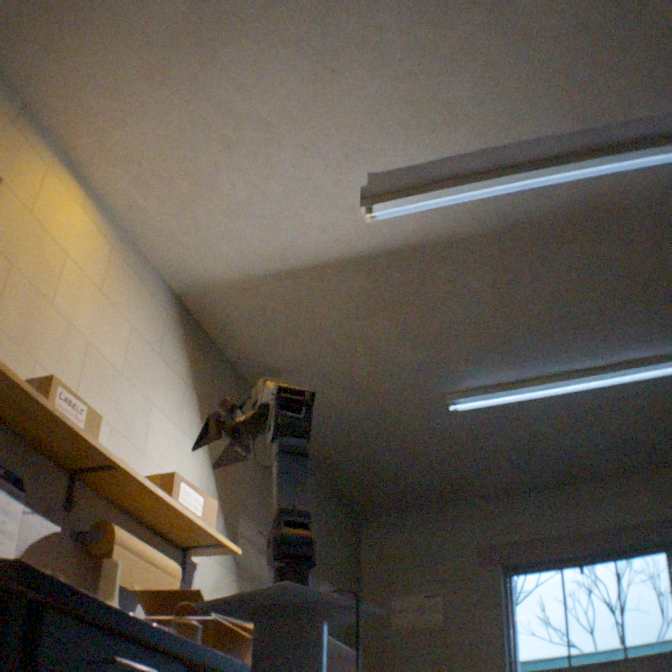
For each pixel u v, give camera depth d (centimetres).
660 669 403.0
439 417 412.6
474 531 500.0
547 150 252.2
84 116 241.7
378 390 389.2
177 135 250.0
